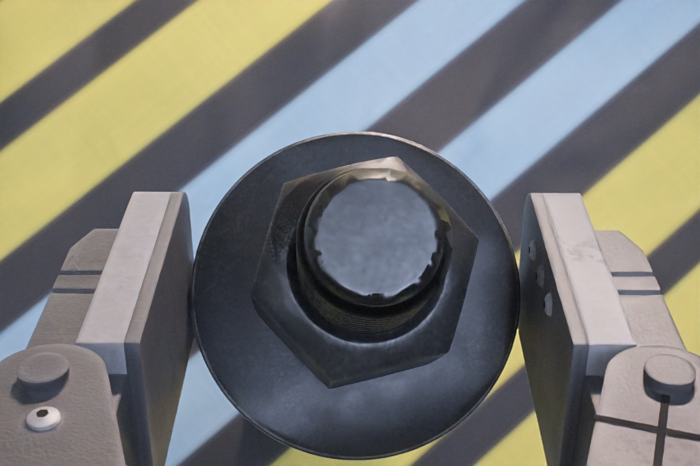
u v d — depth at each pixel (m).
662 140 0.290
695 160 0.289
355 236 0.107
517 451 0.273
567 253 0.130
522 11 0.294
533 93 0.290
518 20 0.294
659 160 0.289
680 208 0.286
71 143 0.281
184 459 0.268
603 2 0.296
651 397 0.105
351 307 0.108
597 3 0.296
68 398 0.105
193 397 0.271
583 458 0.117
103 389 0.106
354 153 0.151
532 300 0.141
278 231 0.125
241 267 0.148
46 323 0.124
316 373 0.137
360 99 0.287
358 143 0.152
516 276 0.149
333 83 0.288
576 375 0.116
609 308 0.120
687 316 0.281
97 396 0.105
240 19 0.290
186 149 0.283
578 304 0.121
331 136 0.152
